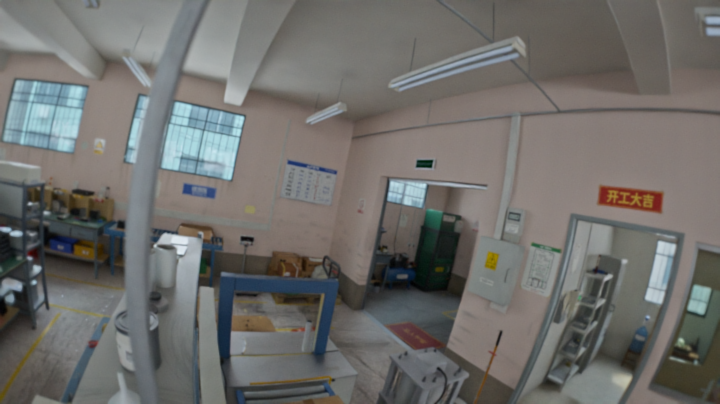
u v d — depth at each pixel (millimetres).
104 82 3151
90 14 1673
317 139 5159
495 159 2584
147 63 3295
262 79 3828
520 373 1906
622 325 3109
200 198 4286
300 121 4952
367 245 4437
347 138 5451
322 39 2450
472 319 2513
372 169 4623
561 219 1904
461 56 1592
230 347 1523
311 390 1416
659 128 1166
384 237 6196
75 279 2613
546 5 1213
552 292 1857
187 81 3886
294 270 4466
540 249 2037
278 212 4985
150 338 181
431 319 4600
